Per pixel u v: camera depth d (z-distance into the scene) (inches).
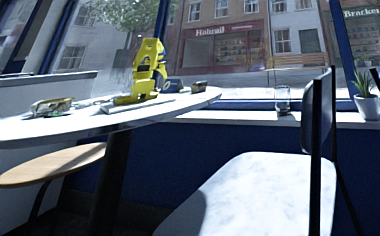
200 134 37.18
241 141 34.36
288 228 15.42
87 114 19.52
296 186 20.31
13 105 36.18
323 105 17.54
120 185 21.33
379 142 28.31
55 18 74.64
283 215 16.74
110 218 19.91
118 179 21.23
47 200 37.29
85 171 42.21
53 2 75.15
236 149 34.14
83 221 36.70
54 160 30.45
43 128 15.75
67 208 39.78
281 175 22.33
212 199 19.32
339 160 29.00
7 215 33.07
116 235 33.10
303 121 14.05
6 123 18.31
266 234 15.02
